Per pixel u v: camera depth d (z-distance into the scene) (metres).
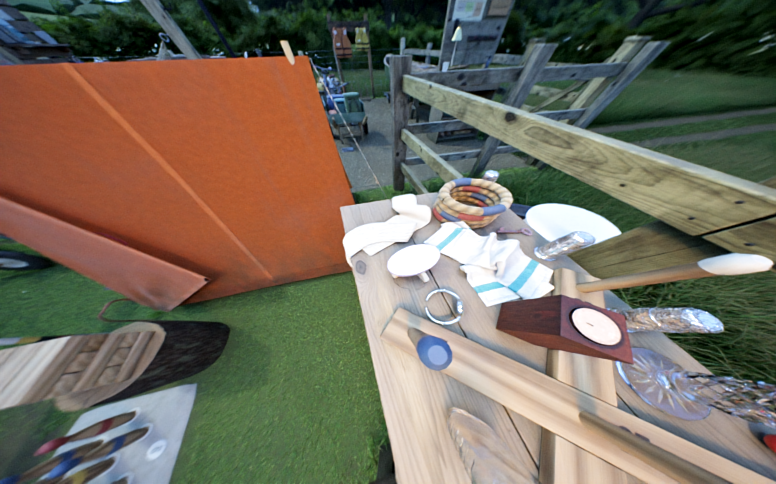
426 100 0.864
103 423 0.696
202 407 0.802
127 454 0.707
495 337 0.244
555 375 0.205
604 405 0.185
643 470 0.157
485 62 2.200
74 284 1.227
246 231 0.899
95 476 0.646
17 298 1.166
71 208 0.688
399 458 0.175
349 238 0.362
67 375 0.520
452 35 1.910
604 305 0.254
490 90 2.333
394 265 0.263
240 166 0.734
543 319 0.179
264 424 0.764
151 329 0.742
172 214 0.786
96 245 0.718
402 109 1.190
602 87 1.518
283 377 0.870
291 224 0.932
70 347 0.538
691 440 0.180
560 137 0.396
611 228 0.657
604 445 0.167
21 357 0.509
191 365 0.798
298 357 0.925
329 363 0.906
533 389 0.194
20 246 1.467
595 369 0.205
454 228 0.364
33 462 0.703
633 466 0.158
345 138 3.019
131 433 0.706
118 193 0.698
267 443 0.727
